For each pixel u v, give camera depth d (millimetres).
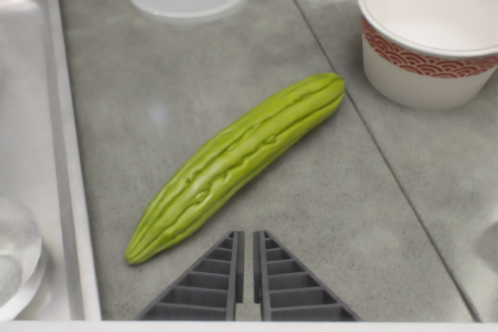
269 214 317
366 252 299
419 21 416
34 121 365
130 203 323
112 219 316
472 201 320
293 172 337
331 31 428
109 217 317
